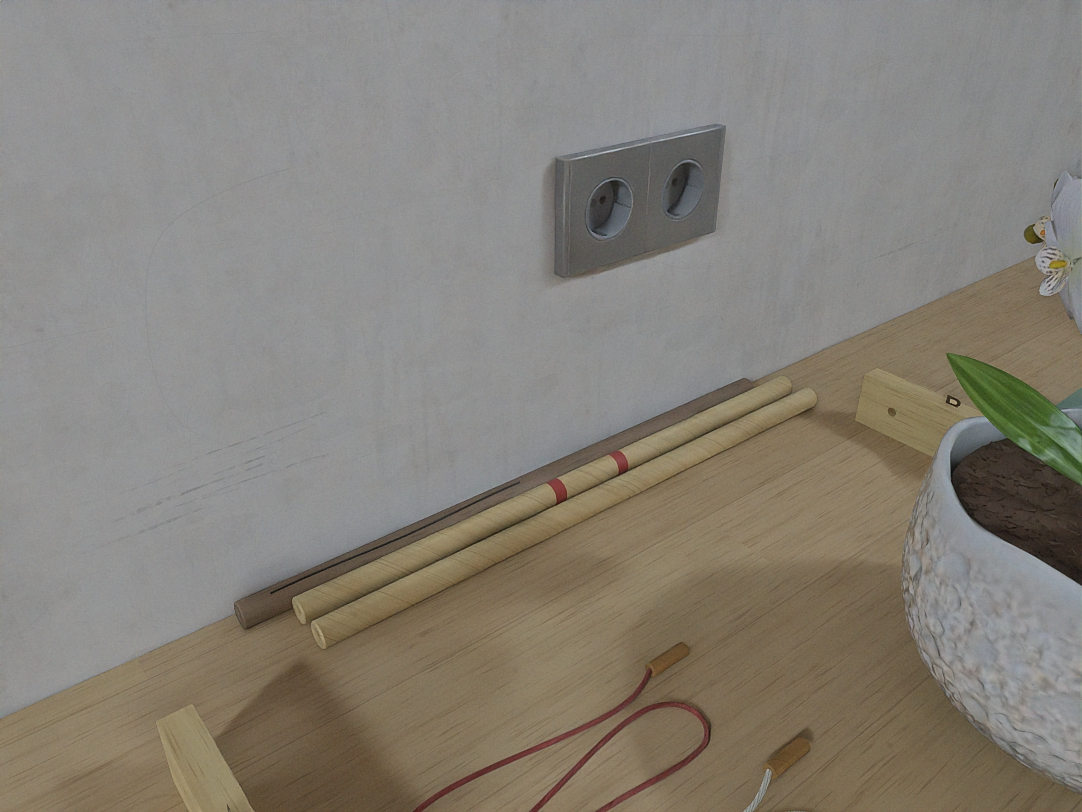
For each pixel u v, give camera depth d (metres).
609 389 0.702
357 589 0.562
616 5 0.561
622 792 0.449
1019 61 0.892
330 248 0.505
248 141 0.453
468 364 0.602
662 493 0.668
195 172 0.443
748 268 0.751
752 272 0.757
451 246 0.556
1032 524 0.448
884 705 0.496
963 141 0.886
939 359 0.854
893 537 0.623
